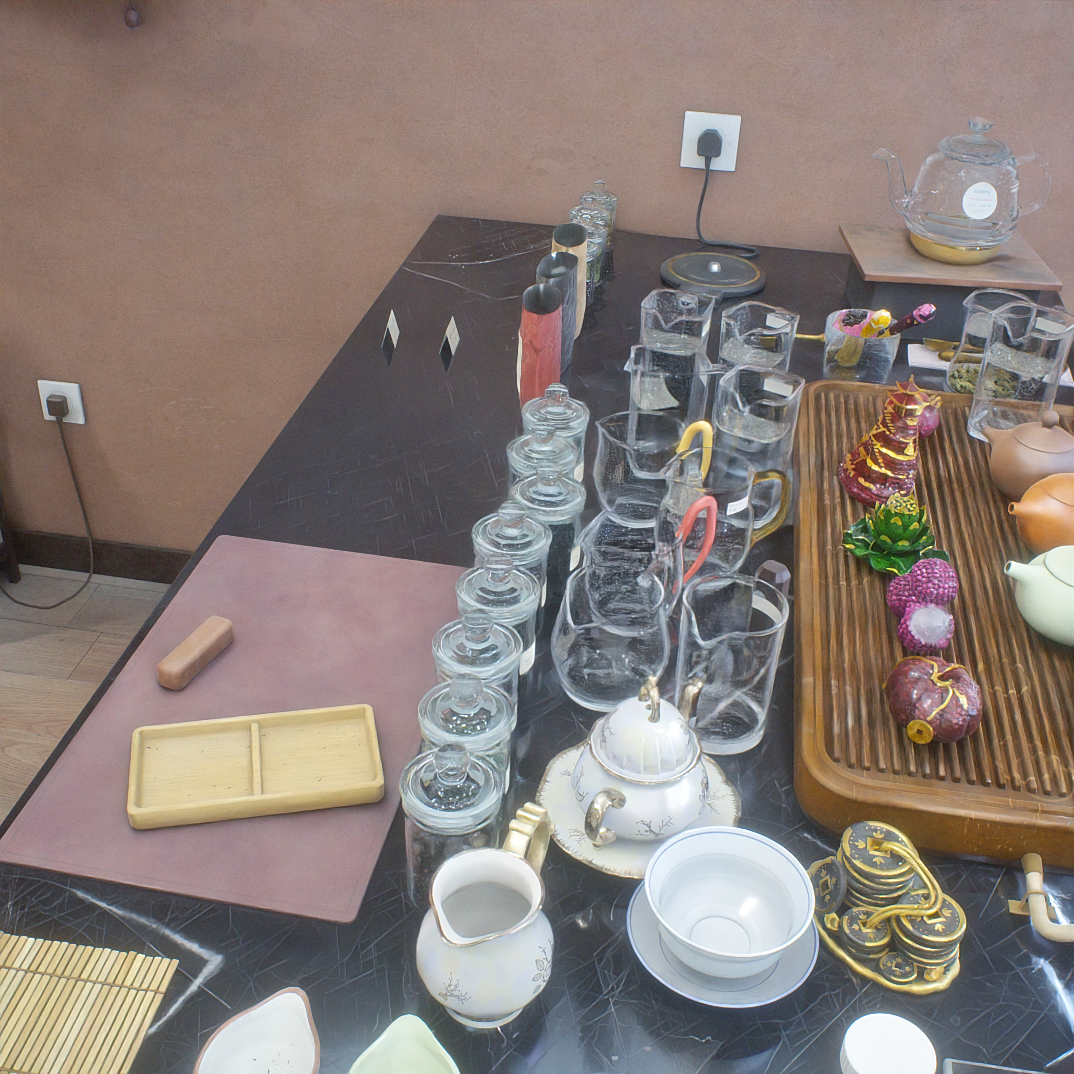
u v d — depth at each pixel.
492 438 1.484
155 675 1.097
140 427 2.467
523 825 0.823
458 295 1.841
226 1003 0.827
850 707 1.018
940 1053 0.815
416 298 1.826
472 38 1.975
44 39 2.087
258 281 2.259
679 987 0.822
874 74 1.905
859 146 1.965
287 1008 0.795
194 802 0.944
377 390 1.577
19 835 0.936
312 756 1.011
